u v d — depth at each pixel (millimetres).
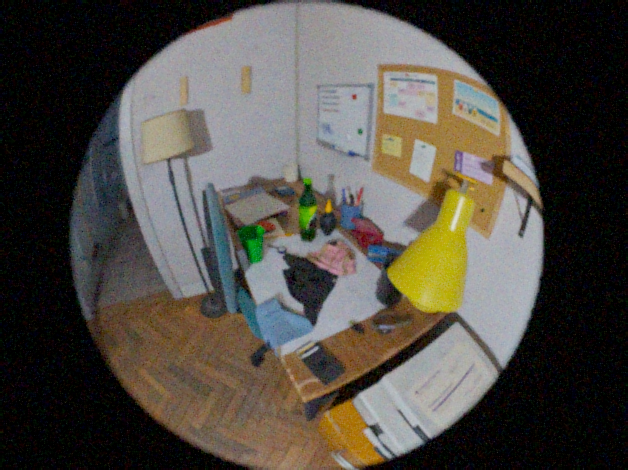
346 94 754
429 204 597
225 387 966
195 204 1208
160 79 711
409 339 474
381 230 838
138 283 1543
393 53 478
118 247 1953
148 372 917
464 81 312
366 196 867
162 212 1126
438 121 459
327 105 892
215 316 1349
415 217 663
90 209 1483
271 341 494
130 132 779
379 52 523
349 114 785
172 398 820
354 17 487
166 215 1148
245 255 744
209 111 970
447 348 427
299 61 975
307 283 612
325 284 620
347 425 404
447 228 247
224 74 885
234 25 686
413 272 260
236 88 962
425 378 372
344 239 819
